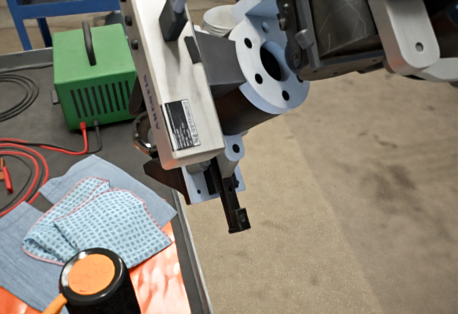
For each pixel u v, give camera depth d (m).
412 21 0.159
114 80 0.773
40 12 1.897
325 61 0.177
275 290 1.496
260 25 0.228
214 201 1.808
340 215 1.747
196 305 0.560
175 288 0.577
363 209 1.771
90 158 0.768
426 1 0.203
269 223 1.718
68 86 0.752
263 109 0.223
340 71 0.211
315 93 2.409
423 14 0.161
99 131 0.832
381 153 2.029
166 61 0.181
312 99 2.365
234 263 1.579
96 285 0.398
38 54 1.012
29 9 1.878
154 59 0.179
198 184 0.270
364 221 1.723
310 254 1.607
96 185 0.714
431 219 1.729
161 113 0.177
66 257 0.597
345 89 2.438
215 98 0.231
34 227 0.644
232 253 1.612
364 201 1.803
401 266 1.566
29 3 2.005
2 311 0.552
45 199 0.700
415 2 0.161
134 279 0.587
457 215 1.744
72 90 0.759
